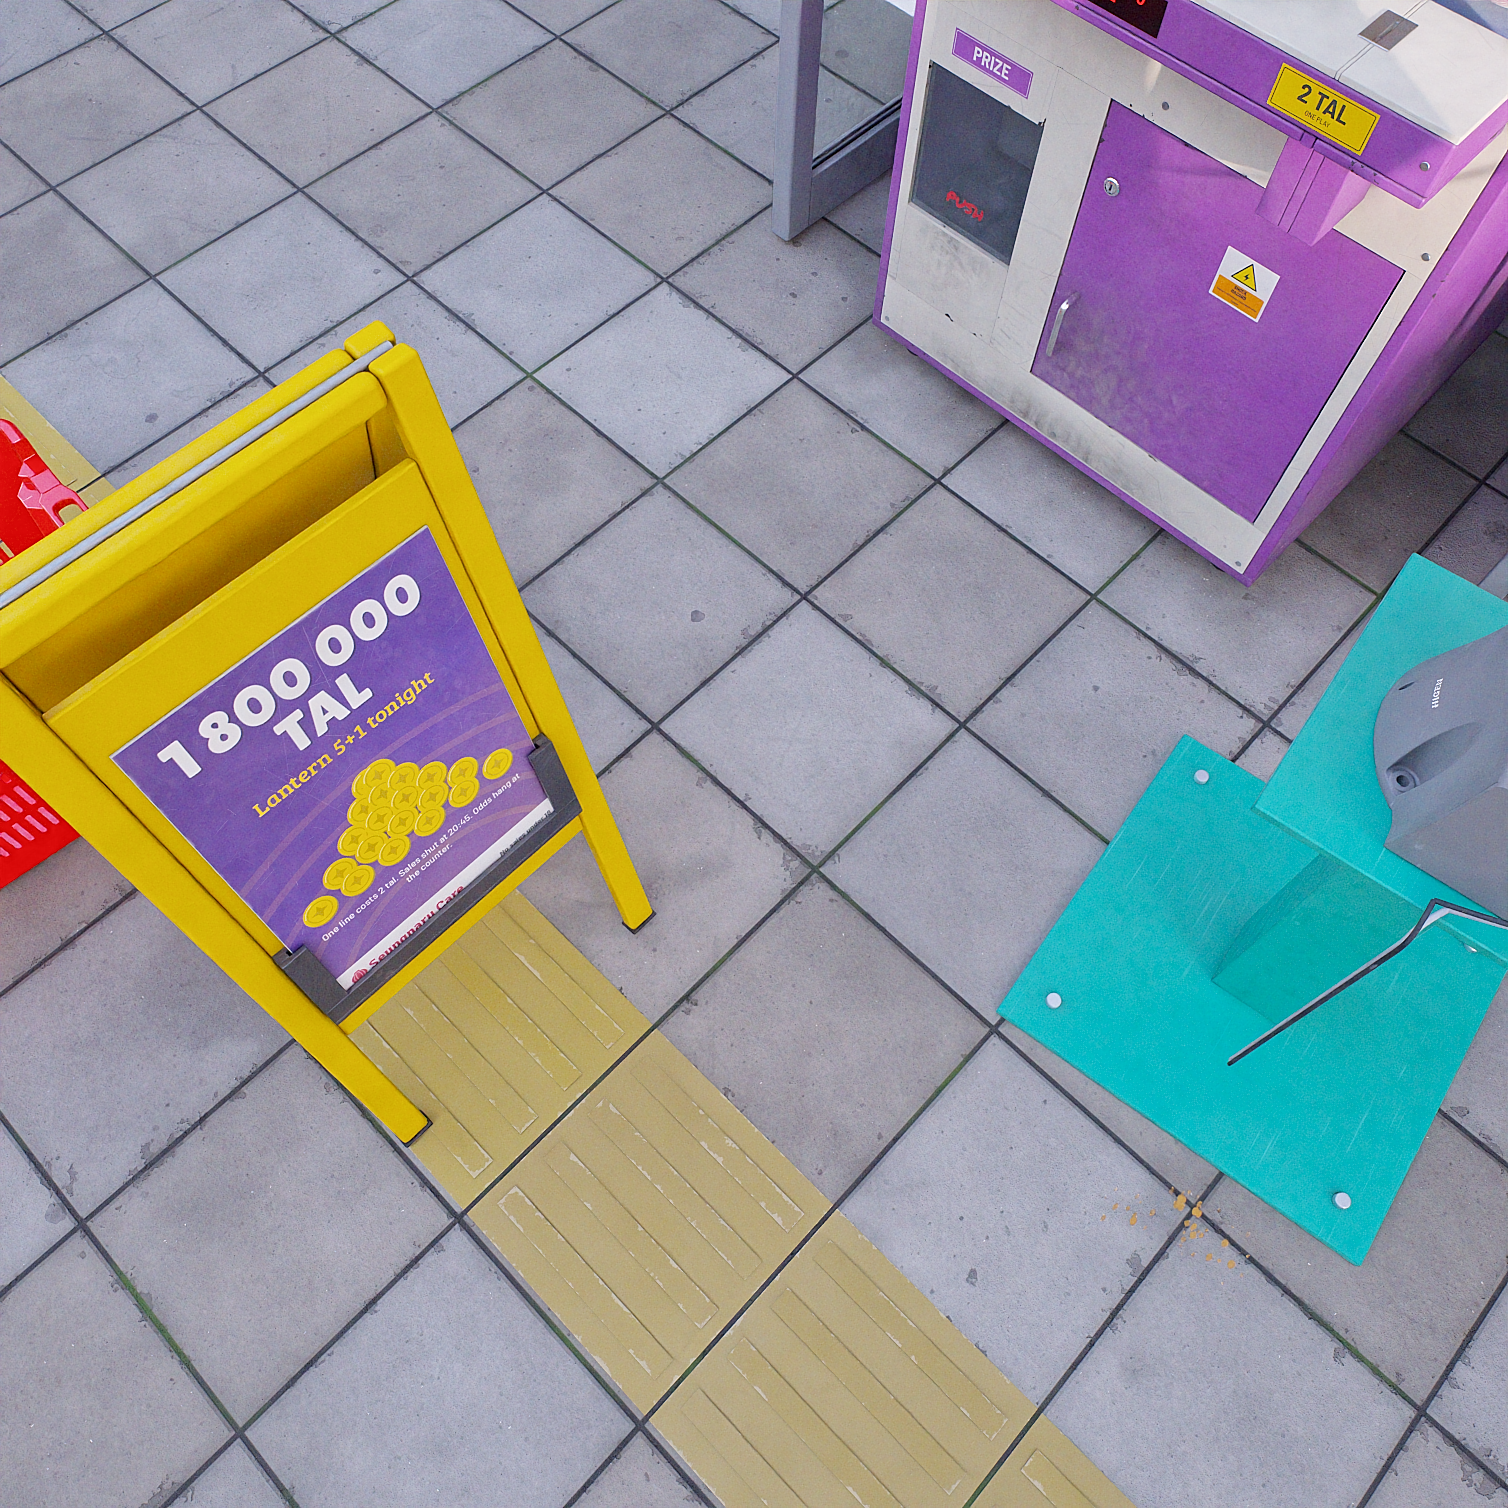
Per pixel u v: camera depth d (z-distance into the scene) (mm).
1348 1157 1506
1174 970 1606
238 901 1108
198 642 944
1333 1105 1533
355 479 1086
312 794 1096
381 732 1117
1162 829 1694
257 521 1021
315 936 1187
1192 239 1515
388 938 1263
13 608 836
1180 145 1446
